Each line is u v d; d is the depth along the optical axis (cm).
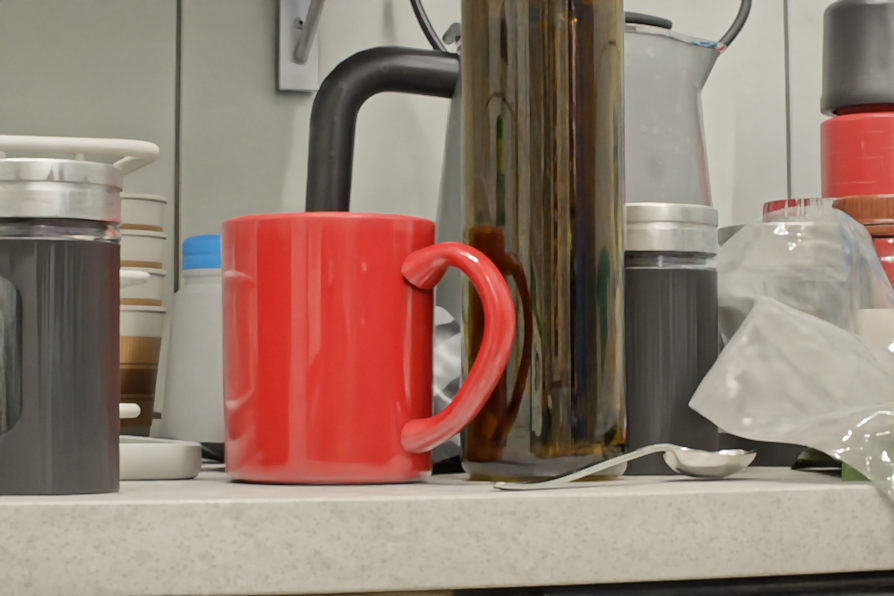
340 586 65.1
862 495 71.5
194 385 98.6
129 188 119.1
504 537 67.0
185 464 77.8
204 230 120.5
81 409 66.1
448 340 87.8
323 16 123.4
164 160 119.8
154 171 119.6
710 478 78.8
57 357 65.6
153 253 109.5
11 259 65.4
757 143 132.9
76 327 66.0
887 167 118.1
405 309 74.3
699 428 82.1
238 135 121.4
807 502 70.8
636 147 99.9
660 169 100.4
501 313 72.8
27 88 117.3
